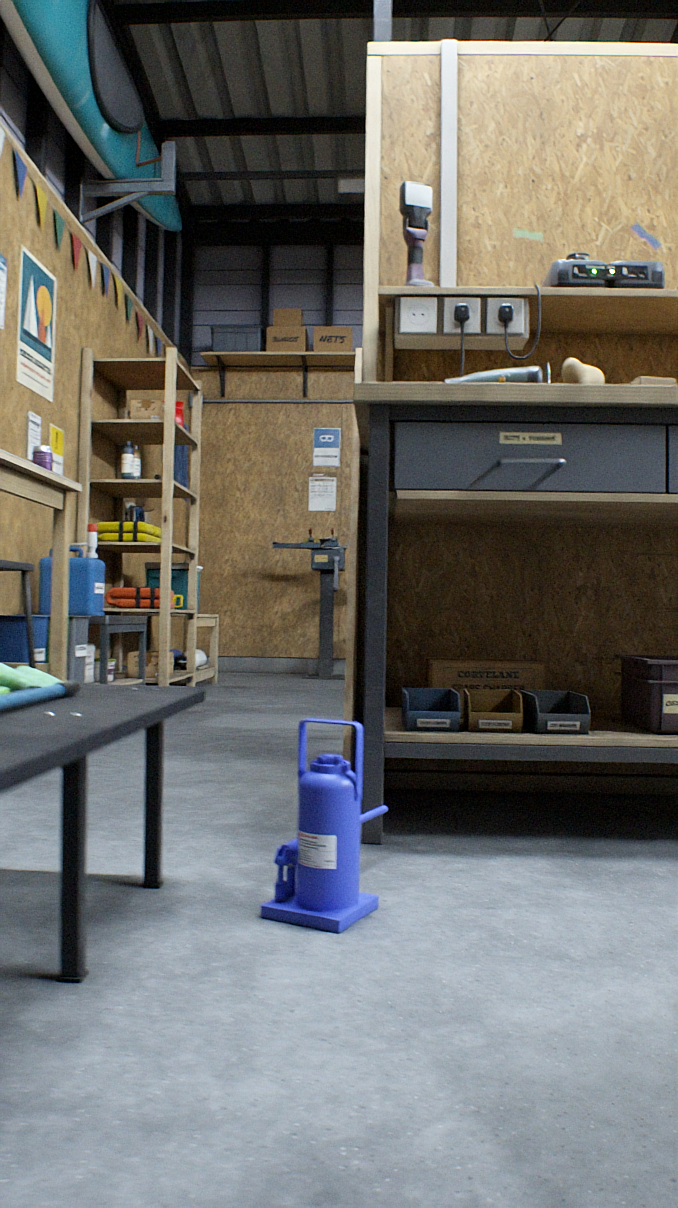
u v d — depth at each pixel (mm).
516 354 2308
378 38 2367
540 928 1267
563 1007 1002
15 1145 711
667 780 2270
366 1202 652
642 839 1799
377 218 2333
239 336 6753
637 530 2283
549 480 1738
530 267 2310
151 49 5223
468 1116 773
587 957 1156
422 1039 922
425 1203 651
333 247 7049
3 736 863
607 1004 1010
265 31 5070
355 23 4995
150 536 4669
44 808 1991
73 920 1048
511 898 1406
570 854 1679
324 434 7004
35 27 3264
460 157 2325
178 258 7002
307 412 7017
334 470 6997
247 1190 663
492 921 1296
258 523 7022
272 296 7150
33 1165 685
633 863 1617
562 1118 770
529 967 1121
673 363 2285
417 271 2162
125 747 2941
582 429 1736
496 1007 1002
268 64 5339
